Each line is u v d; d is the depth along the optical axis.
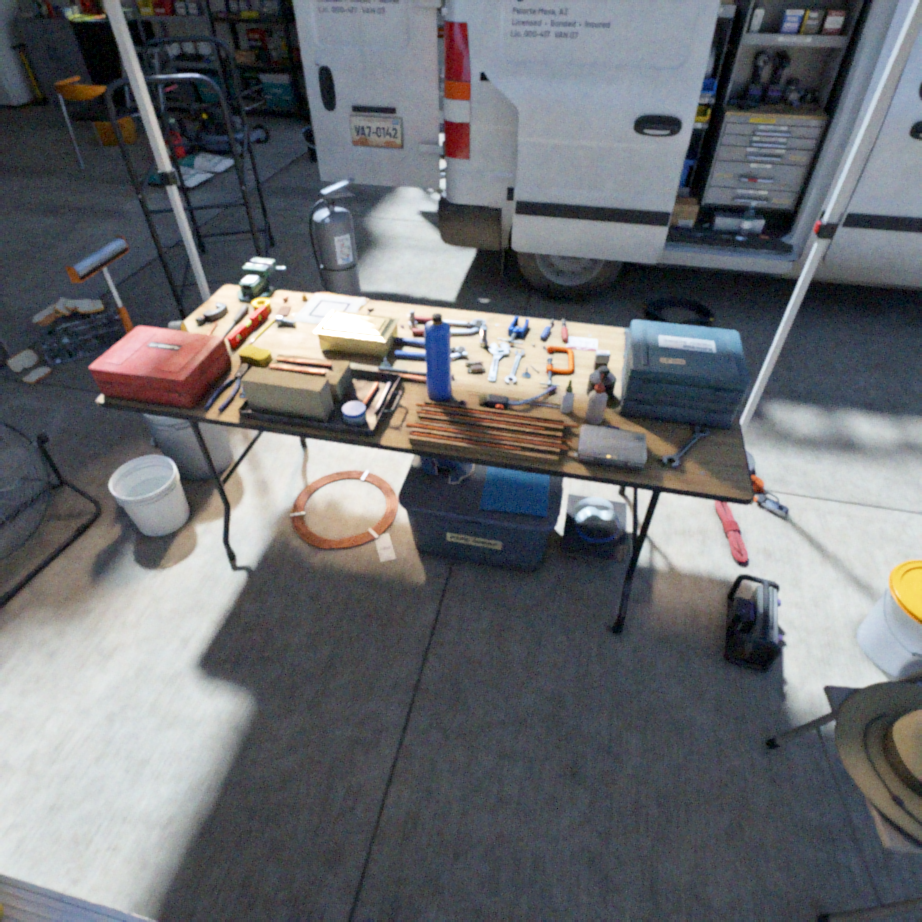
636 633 1.975
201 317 2.019
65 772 1.656
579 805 1.593
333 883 1.465
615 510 2.245
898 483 2.495
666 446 1.559
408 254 4.194
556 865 1.493
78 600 2.073
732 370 1.517
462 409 1.648
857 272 3.175
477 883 1.465
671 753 1.692
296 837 1.539
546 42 2.667
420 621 2.010
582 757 1.684
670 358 1.563
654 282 3.868
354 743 1.713
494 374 1.792
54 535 2.292
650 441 1.574
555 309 3.604
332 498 2.435
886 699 1.330
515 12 2.635
